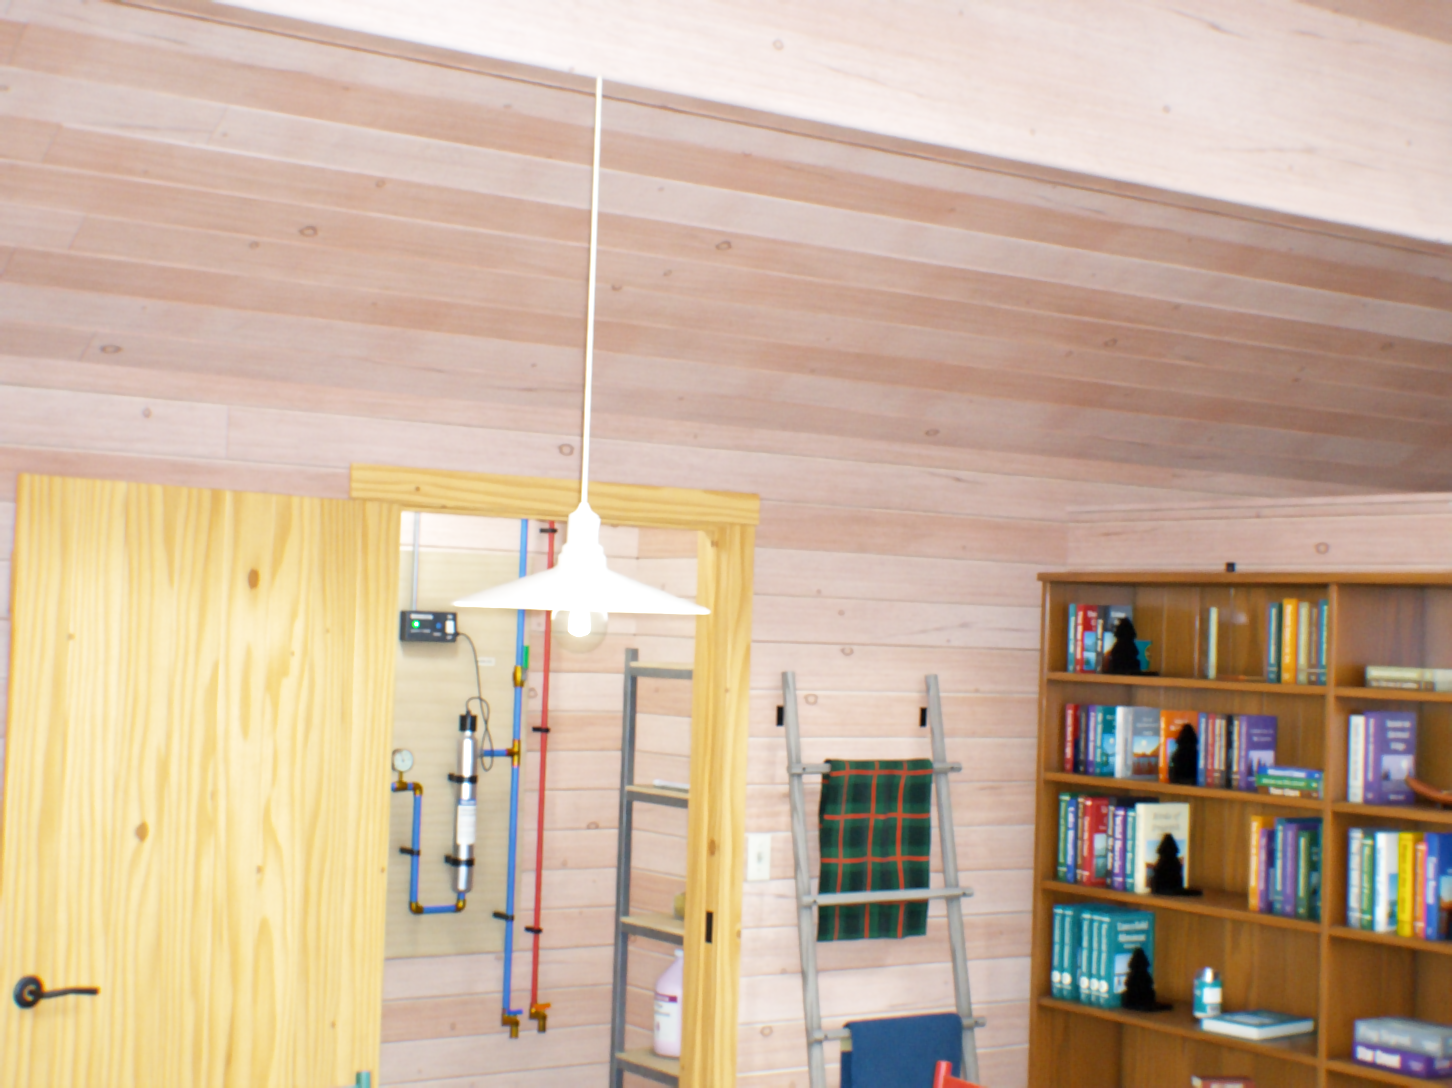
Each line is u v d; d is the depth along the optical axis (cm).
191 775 471.3
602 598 360.3
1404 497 547.8
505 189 464.7
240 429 499.2
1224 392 631.2
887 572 603.9
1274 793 536.3
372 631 506.8
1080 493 644.6
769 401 569.4
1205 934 591.7
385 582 509.5
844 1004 594.3
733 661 572.9
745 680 575.0
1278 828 540.3
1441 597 537.6
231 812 478.8
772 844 581.4
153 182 434.2
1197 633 599.0
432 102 434.9
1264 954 575.6
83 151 421.3
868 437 599.5
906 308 547.1
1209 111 464.7
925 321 554.8
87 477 479.5
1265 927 575.7
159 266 457.1
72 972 450.8
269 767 486.0
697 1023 572.4
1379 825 531.5
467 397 530.4
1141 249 551.9
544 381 533.1
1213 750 559.4
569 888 701.0
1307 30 482.0
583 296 506.2
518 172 460.9
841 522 595.1
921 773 593.5
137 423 485.8
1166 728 571.4
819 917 574.5
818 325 543.3
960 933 594.6
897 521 606.0
